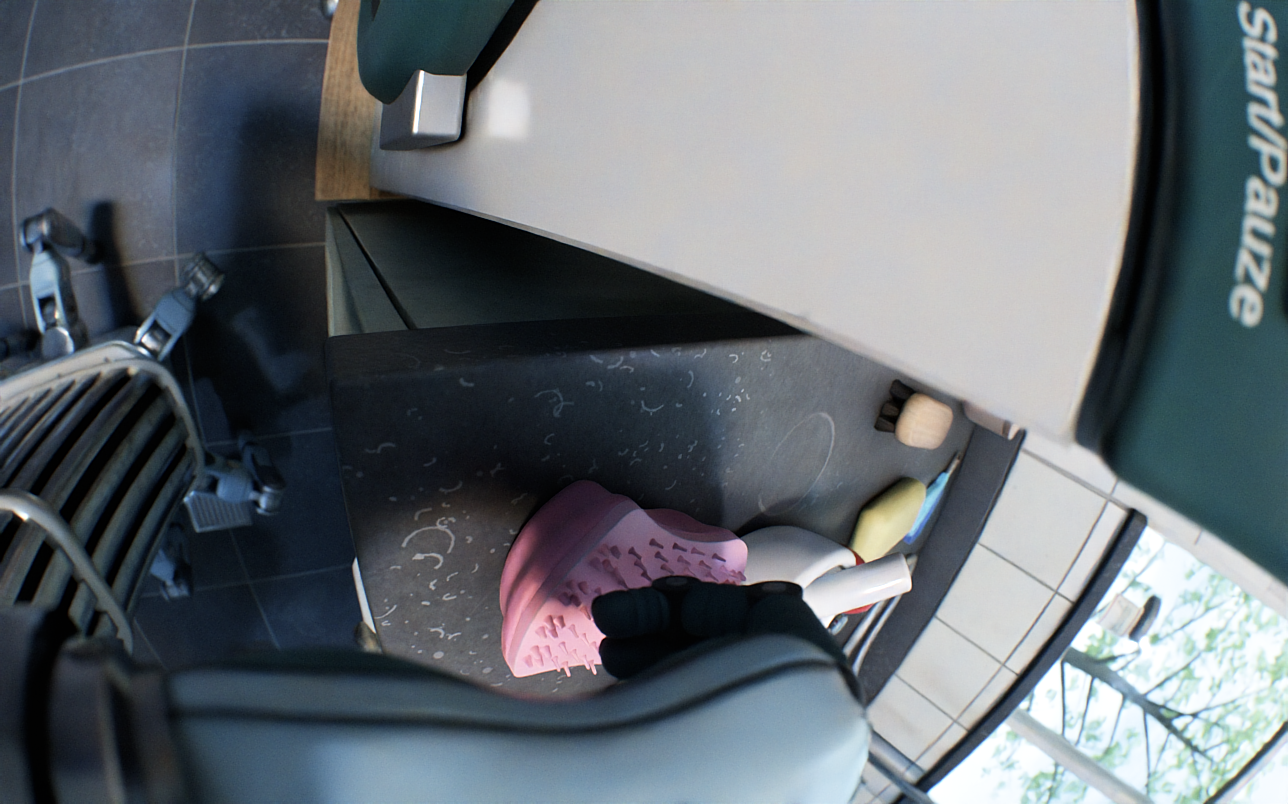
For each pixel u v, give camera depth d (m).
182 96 0.562
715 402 0.198
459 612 0.166
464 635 0.172
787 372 0.219
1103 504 0.367
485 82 0.181
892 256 0.061
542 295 0.239
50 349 0.404
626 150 0.108
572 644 0.145
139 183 0.574
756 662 0.053
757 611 0.090
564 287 0.262
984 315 0.051
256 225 0.750
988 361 0.051
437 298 0.213
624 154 0.108
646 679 0.053
